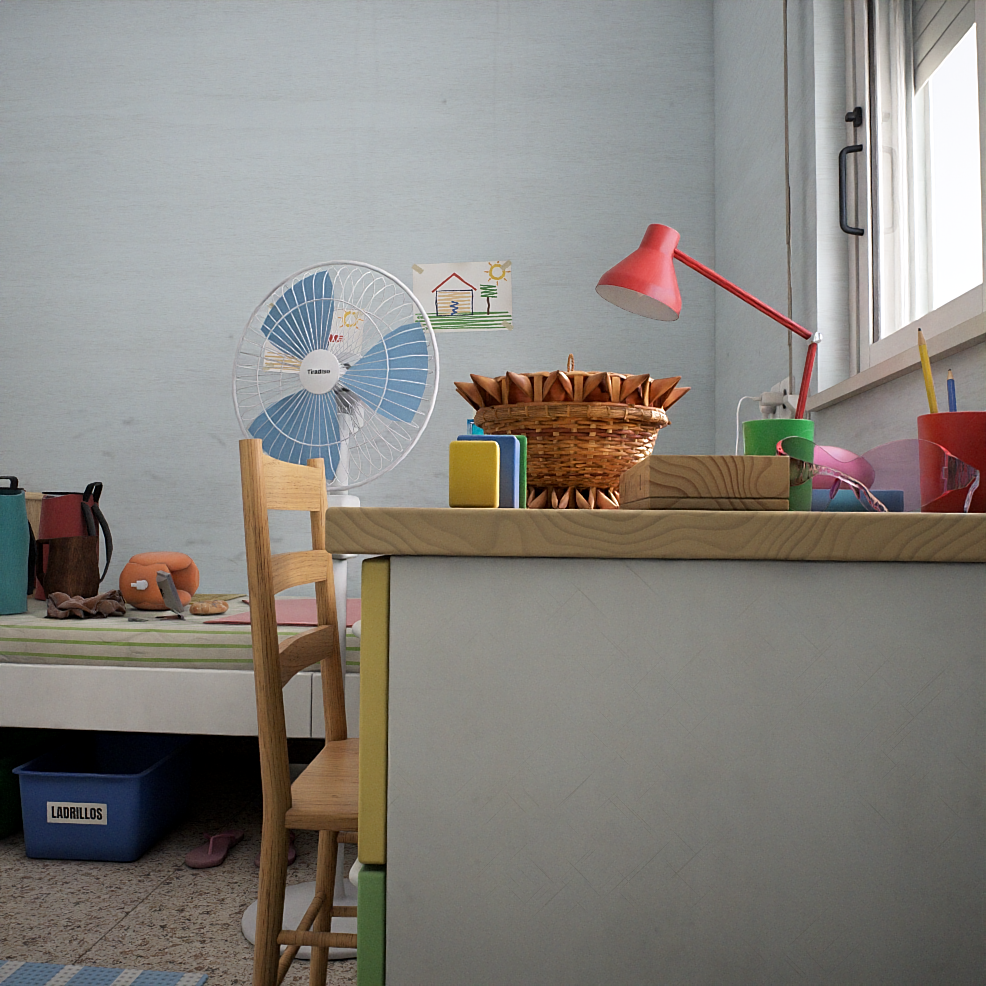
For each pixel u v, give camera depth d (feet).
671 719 1.802
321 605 4.512
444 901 1.817
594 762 1.808
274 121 9.475
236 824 7.323
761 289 7.027
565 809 1.809
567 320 9.217
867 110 5.224
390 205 9.369
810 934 1.771
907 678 1.777
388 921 1.823
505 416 2.979
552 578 1.826
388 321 9.329
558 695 1.817
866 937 1.764
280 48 9.498
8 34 9.695
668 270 4.653
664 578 1.812
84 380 9.507
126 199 9.546
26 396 9.541
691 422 9.108
